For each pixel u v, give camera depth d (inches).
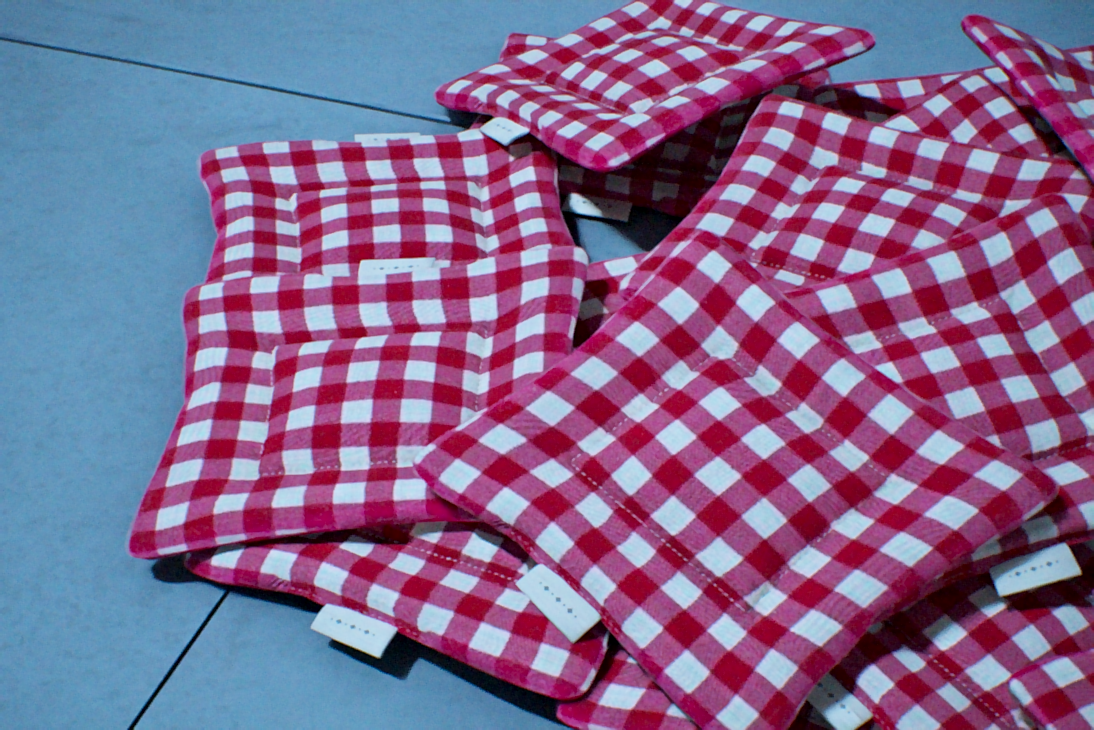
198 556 22.94
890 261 23.40
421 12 33.99
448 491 21.74
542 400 22.06
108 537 23.76
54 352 26.57
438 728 21.46
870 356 22.65
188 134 30.89
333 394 23.68
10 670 22.01
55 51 33.03
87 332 26.91
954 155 25.92
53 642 22.37
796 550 21.07
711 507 21.14
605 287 25.54
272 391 24.36
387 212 27.56
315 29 33.52
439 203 27.78
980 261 23.23
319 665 22.18
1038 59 26.28
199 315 25.31
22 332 26.91
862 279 23.13
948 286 23.12
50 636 22.45
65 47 33.20
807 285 24.52
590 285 25.62
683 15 30.80
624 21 31.21
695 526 21.16
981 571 21.36
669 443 21.57
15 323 27.07
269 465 23.39
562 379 22.19
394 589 21.94
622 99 28.27
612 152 26.52
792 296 23.05
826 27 28.23
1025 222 23.43
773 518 21.07
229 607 22.87
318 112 31.39
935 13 34.21
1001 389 22.19
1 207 29.31
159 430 25.32
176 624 22.64
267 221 27.80
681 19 30.75
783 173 26.26
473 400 23.58
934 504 20.97
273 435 23.66
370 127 31.03
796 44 27.92
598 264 25.95
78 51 33.14
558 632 21.09
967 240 23.38
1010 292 23.23
